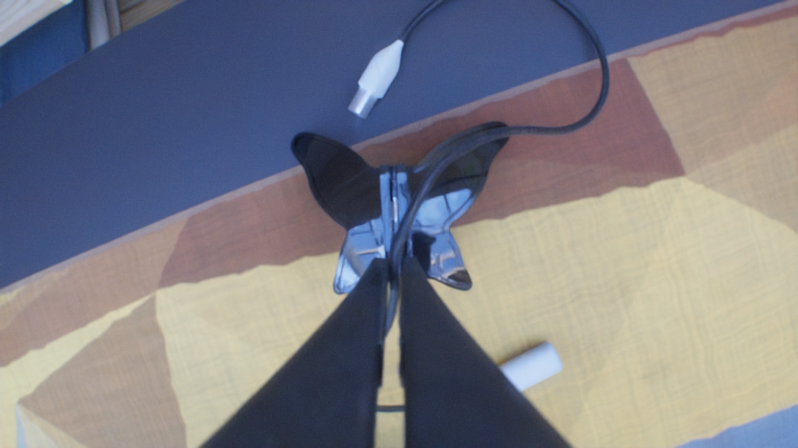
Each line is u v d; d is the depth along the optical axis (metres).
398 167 0.205
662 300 0.241
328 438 0.085
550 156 0.243
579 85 0.241
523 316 0.246
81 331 0.264
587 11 0.241
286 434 0.086
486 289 0.247
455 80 0.247
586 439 0.244
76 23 0.588
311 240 0.253
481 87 0.246
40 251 0.267
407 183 0.211
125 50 0.259
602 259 0.242
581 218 0.243
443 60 0.247
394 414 0.252
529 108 0.243
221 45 0.255
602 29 0.240
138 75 0.259
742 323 0.237
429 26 0.247
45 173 0.265
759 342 0.237
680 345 0.240
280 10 0.252
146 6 0.684
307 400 0.095
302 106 0.252
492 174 0.245
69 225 0.265
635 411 0.242
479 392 0.098
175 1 0.680
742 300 0.237
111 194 0.262
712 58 0.235
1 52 0.584
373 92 0.239
